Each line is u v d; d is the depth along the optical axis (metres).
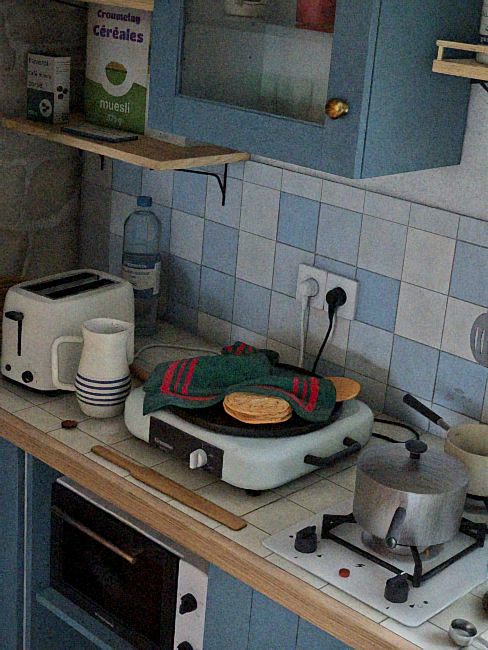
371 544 1.660
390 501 1.573
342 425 1.889
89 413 2.032
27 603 2.187
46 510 2.137
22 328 2.084
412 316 2.068
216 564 1.654
